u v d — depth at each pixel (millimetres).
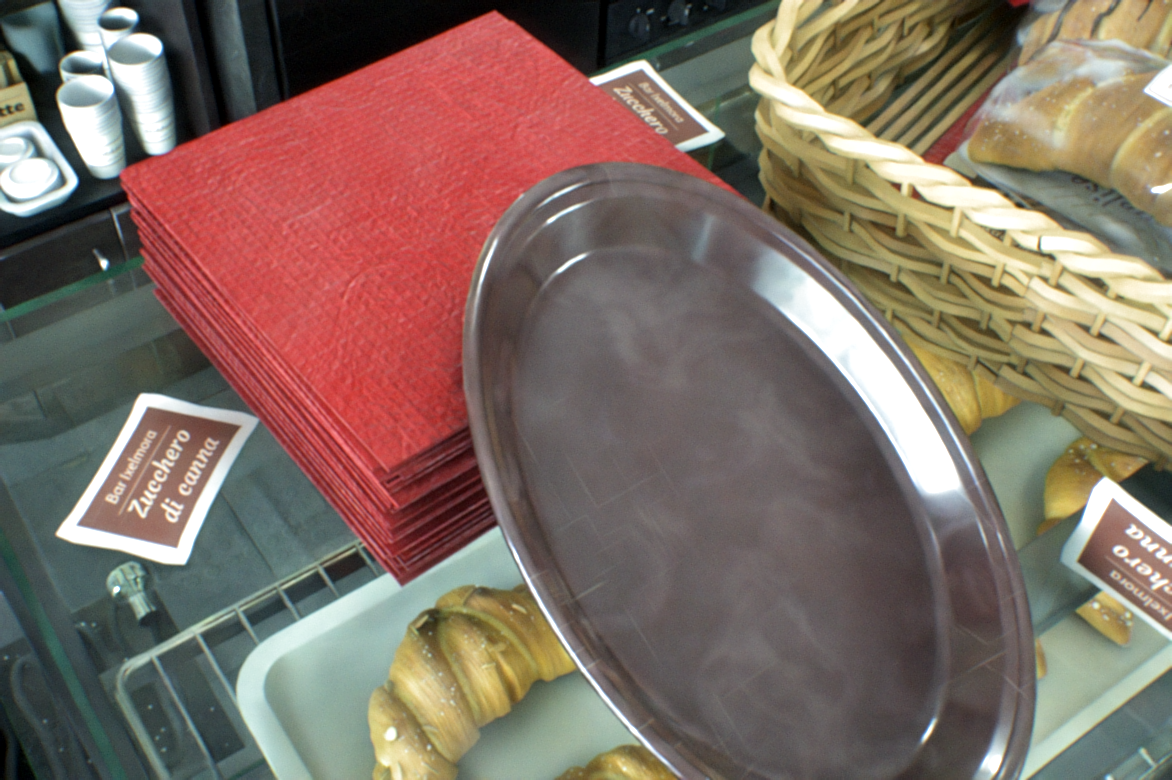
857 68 567
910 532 421
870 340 426
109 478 453
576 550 388
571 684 622
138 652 915
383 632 638
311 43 1785
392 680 591
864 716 394
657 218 427
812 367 434
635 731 355
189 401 2285
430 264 442
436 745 574
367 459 391
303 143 482
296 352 416
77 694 412
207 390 2302
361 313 427
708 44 2266
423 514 414
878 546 416
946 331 491
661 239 431
